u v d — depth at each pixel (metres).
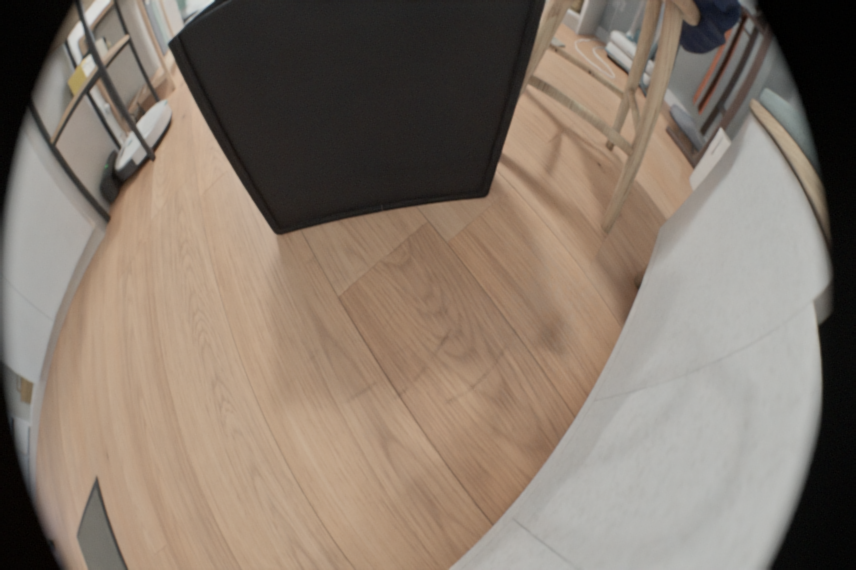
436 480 0.313
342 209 0.420
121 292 0.376
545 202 0.468
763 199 0.059
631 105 0.354
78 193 0.274
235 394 0.335
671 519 0.059
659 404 0.129
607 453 0.153
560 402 0.347
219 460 0.297
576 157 0.527
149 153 0.499
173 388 0.324
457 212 0.449
